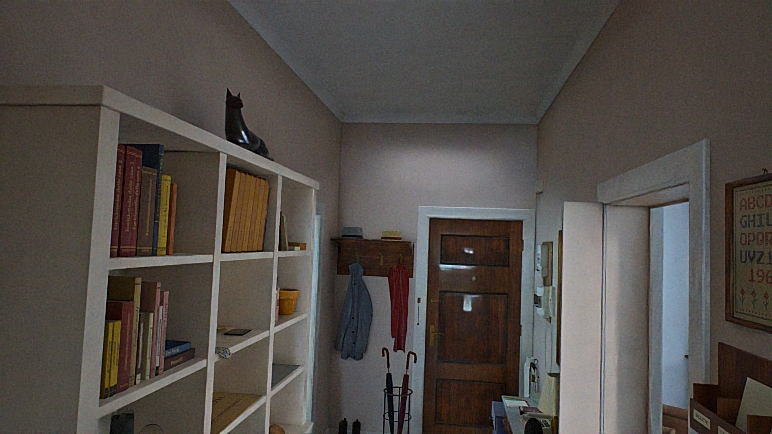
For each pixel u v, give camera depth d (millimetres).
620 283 2382
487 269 4620
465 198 4688
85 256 1125
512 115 4651
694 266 1482
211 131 2330
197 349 1687
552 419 2660
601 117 2551
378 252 4744
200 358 1677
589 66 2823
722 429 1165
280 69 3191
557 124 3699
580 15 2681
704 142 1440
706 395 1319
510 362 4540
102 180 1156
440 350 4640
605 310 2384
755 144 1216
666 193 1847
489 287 4607
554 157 3775
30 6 1336
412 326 4677
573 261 2417
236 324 2265
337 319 4775
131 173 1305
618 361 2361
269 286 2256
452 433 4568
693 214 1500
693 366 1470
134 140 1568
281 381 2449
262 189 2188
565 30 2884
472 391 4572
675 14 1699
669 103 1725
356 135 4866
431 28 2929
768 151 1164
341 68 3674
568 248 2424
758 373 1156
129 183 1299
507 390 4528
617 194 2223
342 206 4839
